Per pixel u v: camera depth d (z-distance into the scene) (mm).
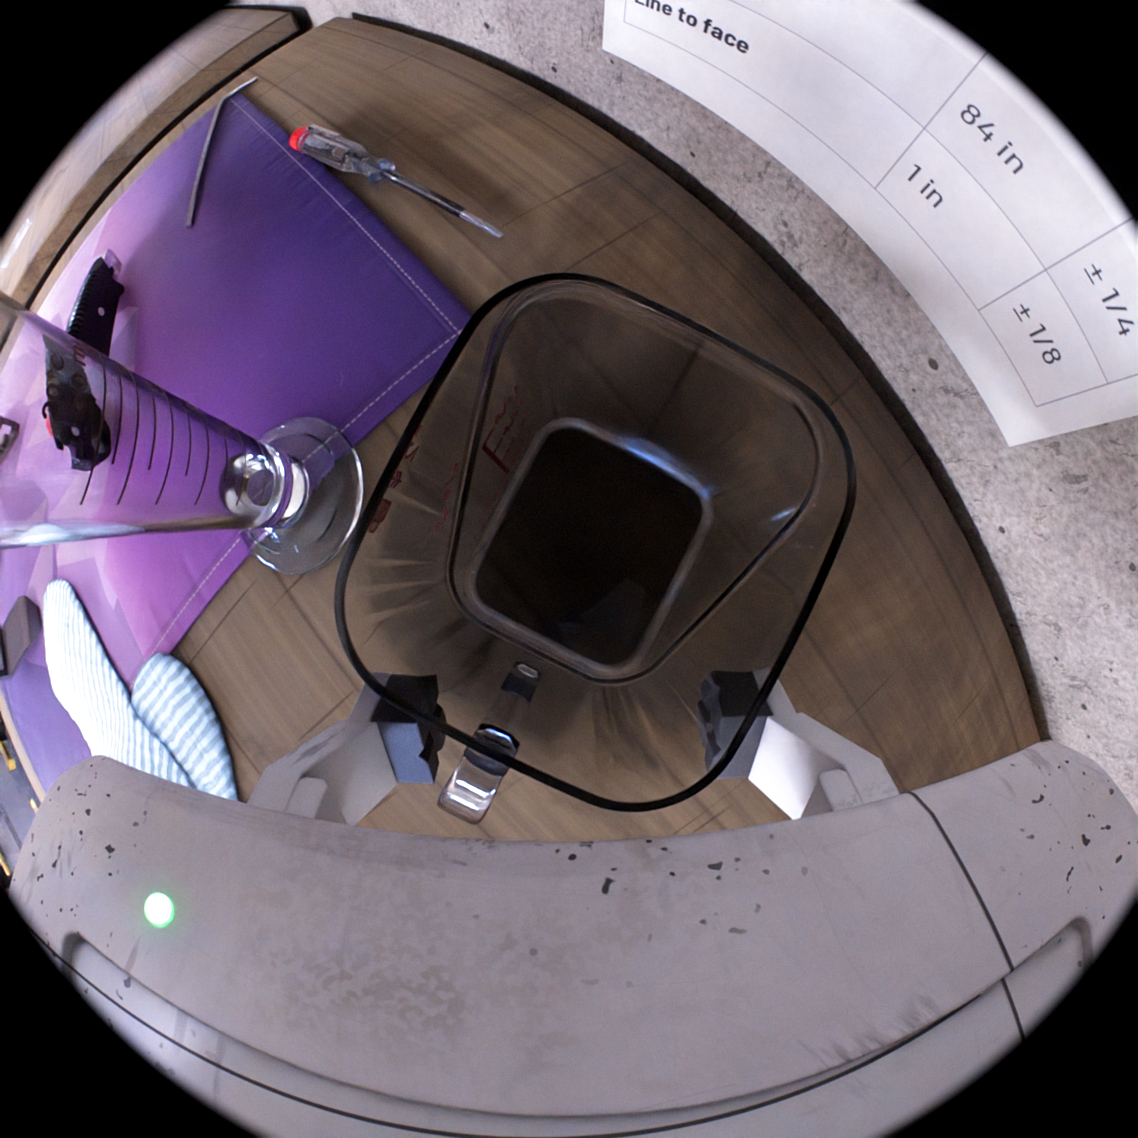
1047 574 133
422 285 160
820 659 163
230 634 163
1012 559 153
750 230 169
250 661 164
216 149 159
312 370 160
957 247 89
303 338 160
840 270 145
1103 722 117
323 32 159
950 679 163
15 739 165
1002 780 53
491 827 164
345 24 159
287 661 164
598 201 161
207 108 160
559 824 164
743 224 169
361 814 86
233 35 158
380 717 89
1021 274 74
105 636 162
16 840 1070
